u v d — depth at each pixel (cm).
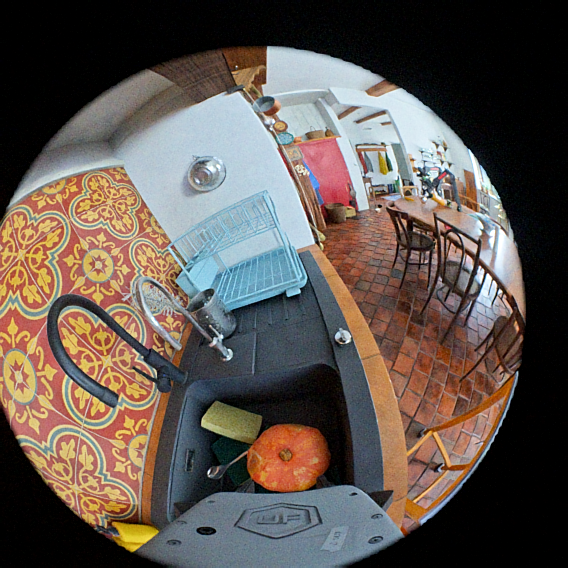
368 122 166.9
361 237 212.2
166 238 65.9
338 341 30.3
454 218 44.9
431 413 48.9
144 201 53.6
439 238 50.4
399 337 97.0
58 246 19.1
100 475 12.4
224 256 75.5
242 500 5.5
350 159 211.1
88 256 29.7
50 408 10.7
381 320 115.3
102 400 13.7
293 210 59.0
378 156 253.2
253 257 75.5
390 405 19.1
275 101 27.4
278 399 46.2
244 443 35.7
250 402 49.4
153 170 44.0
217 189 53.7
